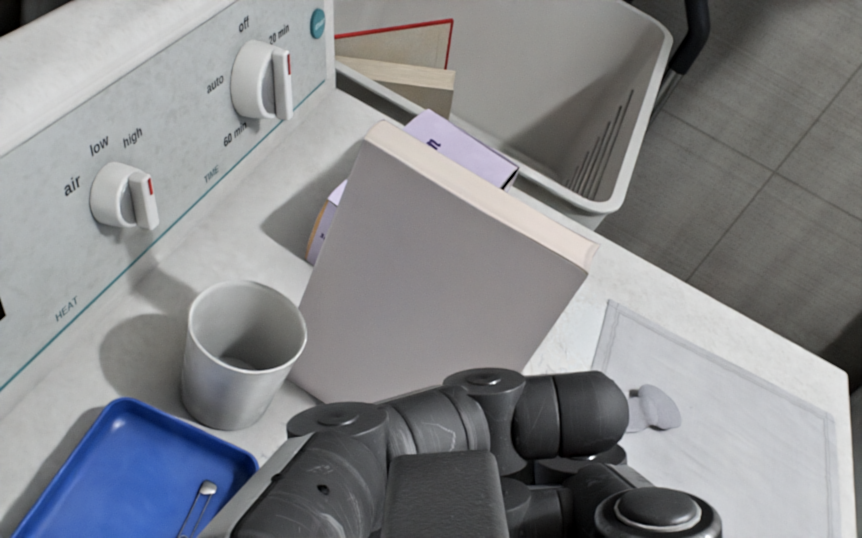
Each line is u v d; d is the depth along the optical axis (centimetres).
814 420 71.5
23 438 45.6
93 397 48.8
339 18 136.4
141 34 50.3
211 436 47.6
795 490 64.8
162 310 54.6
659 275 77.5
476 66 146.8
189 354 47.4
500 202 43.0
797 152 163.8
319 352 52.0
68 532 42.8
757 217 173.9
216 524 14.9
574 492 22.1
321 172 69.7
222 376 46.3
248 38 61.2
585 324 69.0
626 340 69.4
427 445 19.6
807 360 77.1
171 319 54.4
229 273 58.8
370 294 47.8
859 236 169.1
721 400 68.7
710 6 154.0
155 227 55.4
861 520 151.1
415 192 42.9
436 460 11.2
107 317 52.7
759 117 162.4
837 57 151.9
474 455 11.2
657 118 169.0
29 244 44.6
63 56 45.8
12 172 42.3
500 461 21.1
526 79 145.4
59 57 45.6
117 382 50.0
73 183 46.8
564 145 149.4
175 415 49.9
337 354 51.5
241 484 47.9
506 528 9.5
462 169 43.8
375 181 43.5
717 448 64.8
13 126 42.0
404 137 43.8
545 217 43.6
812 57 153.2
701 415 66.6
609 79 141.1
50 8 71.6
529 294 43.7
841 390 75.9
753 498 62.6
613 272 75.3
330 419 19.3
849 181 163.6
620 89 140.3
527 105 147.7
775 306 184.1
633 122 111.8
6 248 43.1
